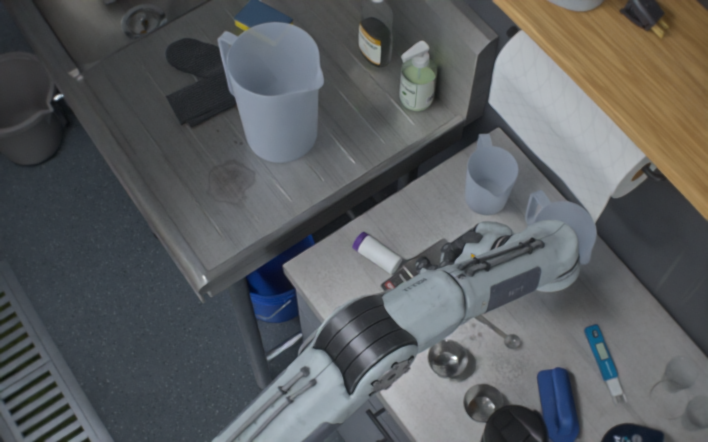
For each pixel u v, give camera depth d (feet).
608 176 4.562
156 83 6.482
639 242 5.531
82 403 8.384
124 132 6.310
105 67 6.557
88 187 9.416
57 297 8.872
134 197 6.040
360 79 6.503
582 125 4.600
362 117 6.354
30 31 6.628
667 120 3.700
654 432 5.110
